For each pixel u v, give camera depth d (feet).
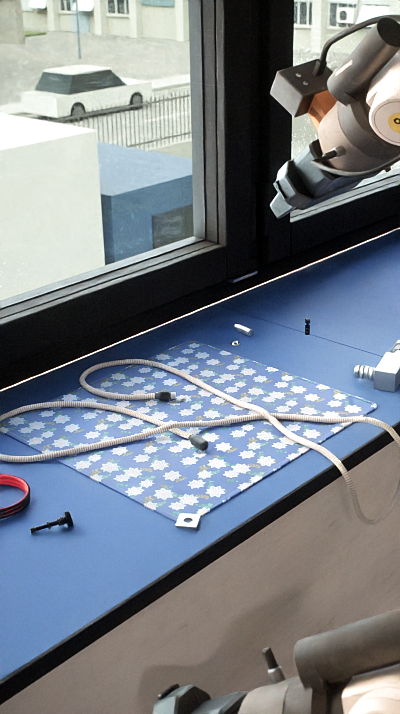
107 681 3.115
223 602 3.495
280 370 4.515
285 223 5.516
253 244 5.468
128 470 3.710
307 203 3.624
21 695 2.831
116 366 4.610
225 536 3.306
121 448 3.868
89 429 4.020
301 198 3.604
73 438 3.952
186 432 3.912
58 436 3.970
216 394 4.274
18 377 4.446
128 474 3.682
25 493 3.585
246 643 3.688
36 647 2.813
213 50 4.829
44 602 3.001
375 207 6.173
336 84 3.273
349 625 2.217
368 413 4.113
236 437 3.932
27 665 2.745
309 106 3.557
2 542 3.300
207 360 4.636
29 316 4.307
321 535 3.897
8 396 4.336
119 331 4.855
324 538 3.922
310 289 5.529
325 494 3.834
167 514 3.426
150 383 4.415
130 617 3.030
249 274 5.374
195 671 3.479
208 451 3.832
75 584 3.081
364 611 4.373
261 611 3.708
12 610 2.969
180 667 3.402
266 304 5.325
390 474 4.205
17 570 3.154
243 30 4.839
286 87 3.524
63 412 4.167
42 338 4.395
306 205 3.637
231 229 5.177
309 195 3.605
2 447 3.908
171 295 4.963
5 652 2.797
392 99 3.034
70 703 3.006
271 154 5.260
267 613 3.745
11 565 3.180
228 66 4.827
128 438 3.900
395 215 6.519
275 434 3.948
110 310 4.668
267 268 5.623
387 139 3.179
